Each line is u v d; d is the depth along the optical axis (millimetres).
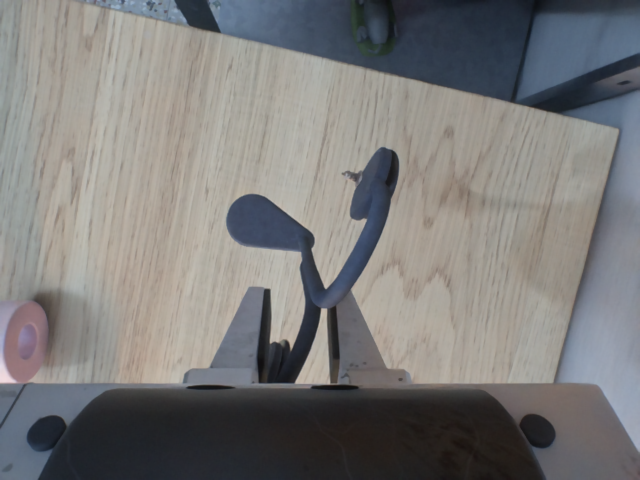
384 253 437
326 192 427
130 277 424
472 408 67
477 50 679
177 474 55
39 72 400
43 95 402
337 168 426
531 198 441
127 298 426
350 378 113
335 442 59
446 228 438
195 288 429
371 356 123
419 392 73
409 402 68
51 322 423
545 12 671
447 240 440
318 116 420
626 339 400
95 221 416
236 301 432
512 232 443
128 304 426
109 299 425
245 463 56
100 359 430
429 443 60
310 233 232
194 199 420
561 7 628
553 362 460
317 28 661
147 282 425
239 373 113
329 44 665
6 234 412
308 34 661
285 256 431
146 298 427
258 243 230
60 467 55
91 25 399
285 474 55
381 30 629
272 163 421
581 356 452
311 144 422
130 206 417
